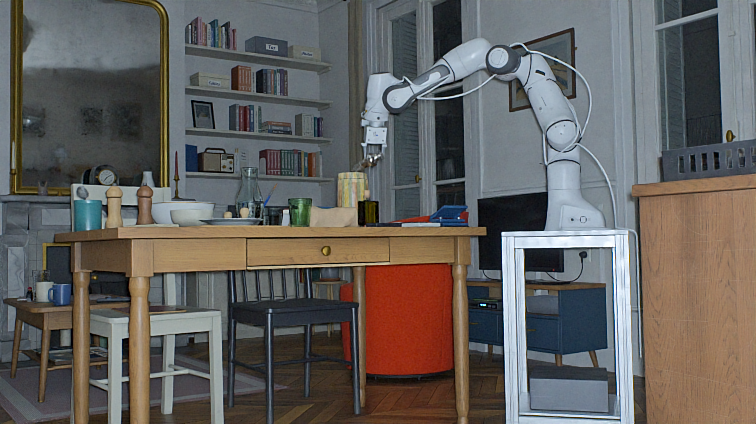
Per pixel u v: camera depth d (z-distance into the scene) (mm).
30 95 4968
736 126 3441
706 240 1338
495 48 2560
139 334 2034
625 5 3956
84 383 2586
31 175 4949
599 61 4101
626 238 2321
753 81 3427
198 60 6021
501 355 4635
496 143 4764
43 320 3458
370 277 3756
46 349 3442
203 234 2109
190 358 4691
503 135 4712
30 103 4966
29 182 4940
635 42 3946
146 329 2046
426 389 3588
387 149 5815
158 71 5460
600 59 4095
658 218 1420
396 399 3369
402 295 3725
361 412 3116
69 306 3459
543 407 2431
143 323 2041
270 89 6129
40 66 5011
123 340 5513
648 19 3883
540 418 2373
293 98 6219
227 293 5571
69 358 3656
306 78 6571
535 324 3933
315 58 6397
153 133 5418
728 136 3420
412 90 2654
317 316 3027
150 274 2056
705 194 1341
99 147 5201
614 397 2611
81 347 2585
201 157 5813
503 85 4718
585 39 4183
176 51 5559
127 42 5344
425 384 3718
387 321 3739
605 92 4065
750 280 1271
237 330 5599
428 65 5402
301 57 6327
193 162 5810
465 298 2687
